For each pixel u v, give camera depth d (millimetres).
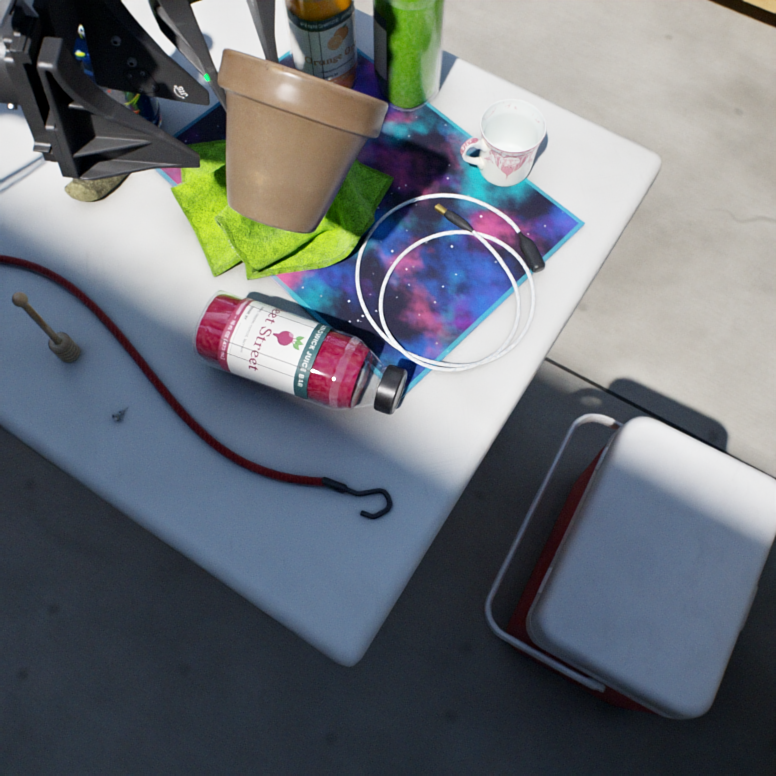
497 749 1235
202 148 770
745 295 1552
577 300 721
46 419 669
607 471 1065
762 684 1270
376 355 687
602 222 745
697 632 980
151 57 478
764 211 1630
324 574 617
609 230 742
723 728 1244
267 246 687
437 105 801
